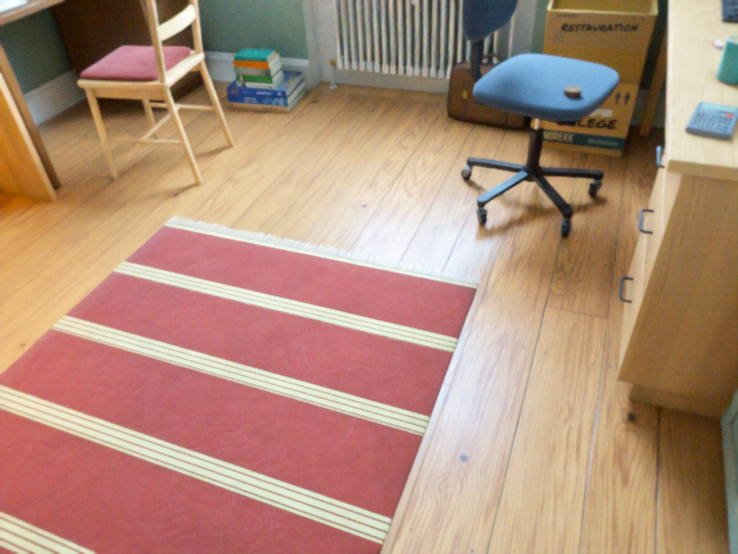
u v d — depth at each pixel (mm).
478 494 1449
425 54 3076
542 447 1539
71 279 2193
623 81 2464
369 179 2621
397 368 1765
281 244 2280
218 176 2718
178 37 3248
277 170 2729
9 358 1897
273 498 1465
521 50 2989
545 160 2662
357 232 2319
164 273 2178
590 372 1720
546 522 1386
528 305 1949
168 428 1644
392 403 1667
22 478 1548
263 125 3101
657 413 1599
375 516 1414
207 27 3436
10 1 2418
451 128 2954
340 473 1507
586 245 2175
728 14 1755
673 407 1602
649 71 2722
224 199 2562
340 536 1381
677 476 1456
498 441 1561
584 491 1440
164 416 1676
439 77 3126
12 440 1643
